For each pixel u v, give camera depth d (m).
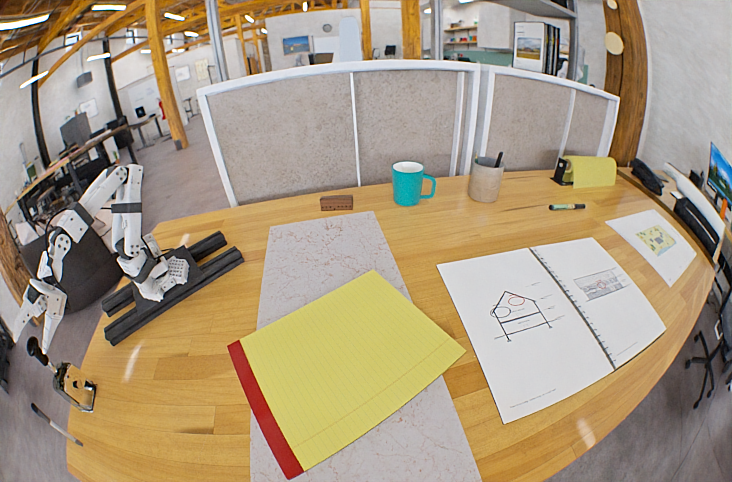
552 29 0.863
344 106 0.679
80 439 0.194
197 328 0.399
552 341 0.323
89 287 1.364
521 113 0.755
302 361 0.343
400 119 0.745
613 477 0.434
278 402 0.296
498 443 0.237
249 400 0.297
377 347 0.355
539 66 1.007
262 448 0.254
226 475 0.223
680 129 1.091
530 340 0.334
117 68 6.227
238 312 0.426
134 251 0.327
